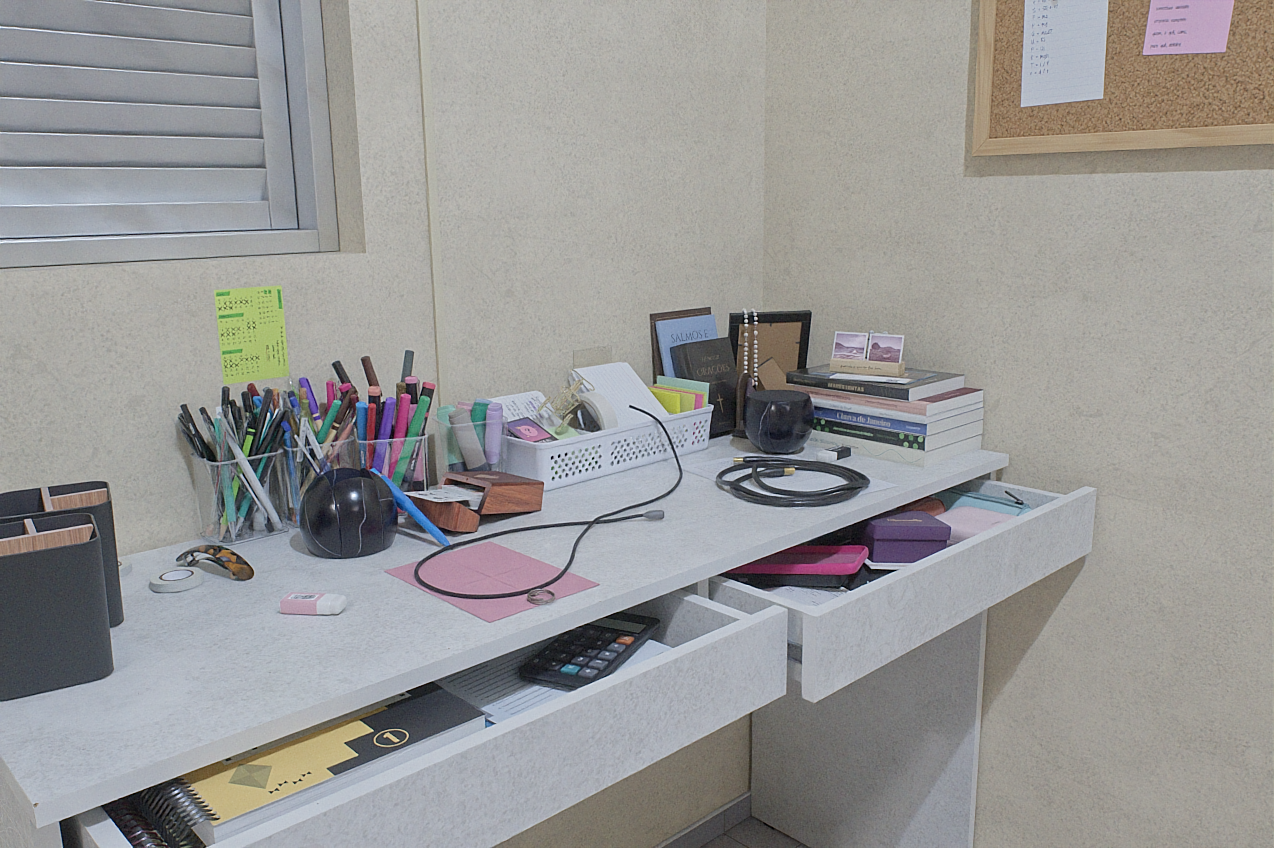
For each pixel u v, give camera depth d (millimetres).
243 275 1120
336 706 759
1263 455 1206
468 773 734
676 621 1034
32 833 644
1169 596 1310
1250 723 1263
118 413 1054
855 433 1436
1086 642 1400
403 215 1242
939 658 1544
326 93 1218
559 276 1418
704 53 1543
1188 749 1323
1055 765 1463
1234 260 1195
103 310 1030
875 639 1025
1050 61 1299
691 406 1466
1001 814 1540
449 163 1274
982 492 1417
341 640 855
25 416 997
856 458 1417
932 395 1409
